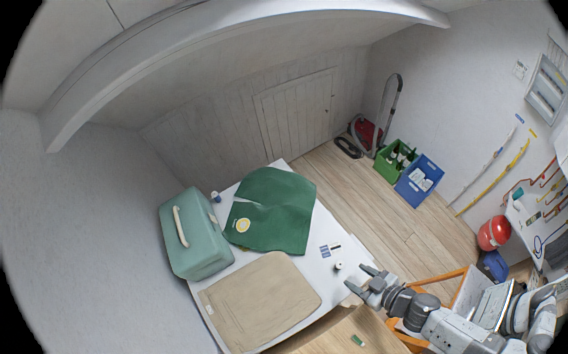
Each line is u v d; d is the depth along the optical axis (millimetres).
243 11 285
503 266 849
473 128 977
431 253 1259
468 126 1012
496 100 698
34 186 94
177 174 1212
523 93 466
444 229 1359
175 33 243
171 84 596
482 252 1118
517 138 641
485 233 955
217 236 537
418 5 515
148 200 649
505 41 400
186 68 548
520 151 618
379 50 1358
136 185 596
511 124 654
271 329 428
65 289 95
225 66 740
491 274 899
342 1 366
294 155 1885
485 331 121
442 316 212
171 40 244
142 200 595
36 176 103
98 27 123
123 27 181
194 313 477
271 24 354
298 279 519
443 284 1080
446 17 666
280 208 671
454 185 1361
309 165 1882
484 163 992
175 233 503
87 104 189
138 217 508
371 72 1591
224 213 693
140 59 225
